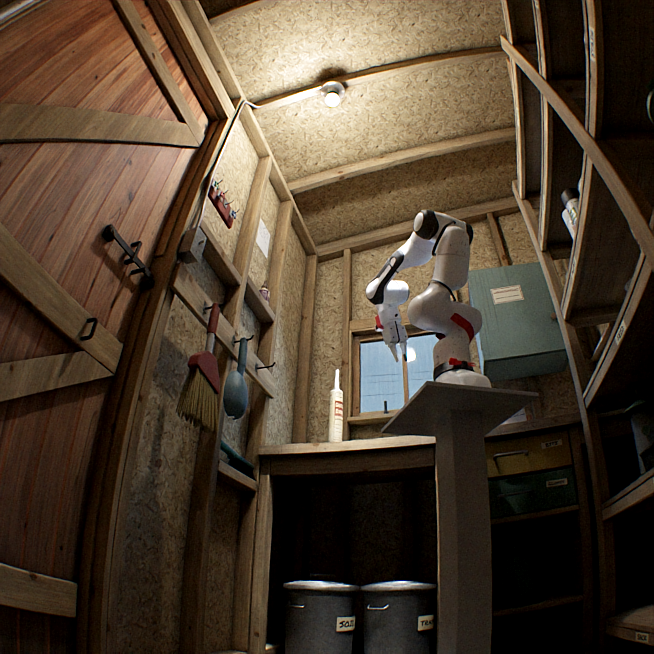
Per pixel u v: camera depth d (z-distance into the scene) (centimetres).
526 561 118.7
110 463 88.7
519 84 128.7
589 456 115.2
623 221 102.8
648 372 107.3
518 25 111.2
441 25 171.4
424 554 171.9
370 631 125.0
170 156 137.0
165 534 106.5
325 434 219.0
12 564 56.8
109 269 104.5
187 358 135.0
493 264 246.8
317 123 216.3
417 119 218.6
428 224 142.4
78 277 92.8
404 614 123.4
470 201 269.8
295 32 171.5
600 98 70.0
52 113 79.8
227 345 145.0
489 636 80.9
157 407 115.9
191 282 127.6
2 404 66.1
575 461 125.5
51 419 78.7
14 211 72.7
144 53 117.9
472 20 168.1
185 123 144.9
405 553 169.1
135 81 115.8
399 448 147.0
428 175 251.0
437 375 124.4
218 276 161.3
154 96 127.0
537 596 111.3
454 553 94.1
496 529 137.8
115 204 108.1
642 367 104.7
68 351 87.3
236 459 145.5
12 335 71.3
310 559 184.3
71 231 90.9
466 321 132.8
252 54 178.6
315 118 213.6
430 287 136.8
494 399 110.1
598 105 71.7
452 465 106.7
